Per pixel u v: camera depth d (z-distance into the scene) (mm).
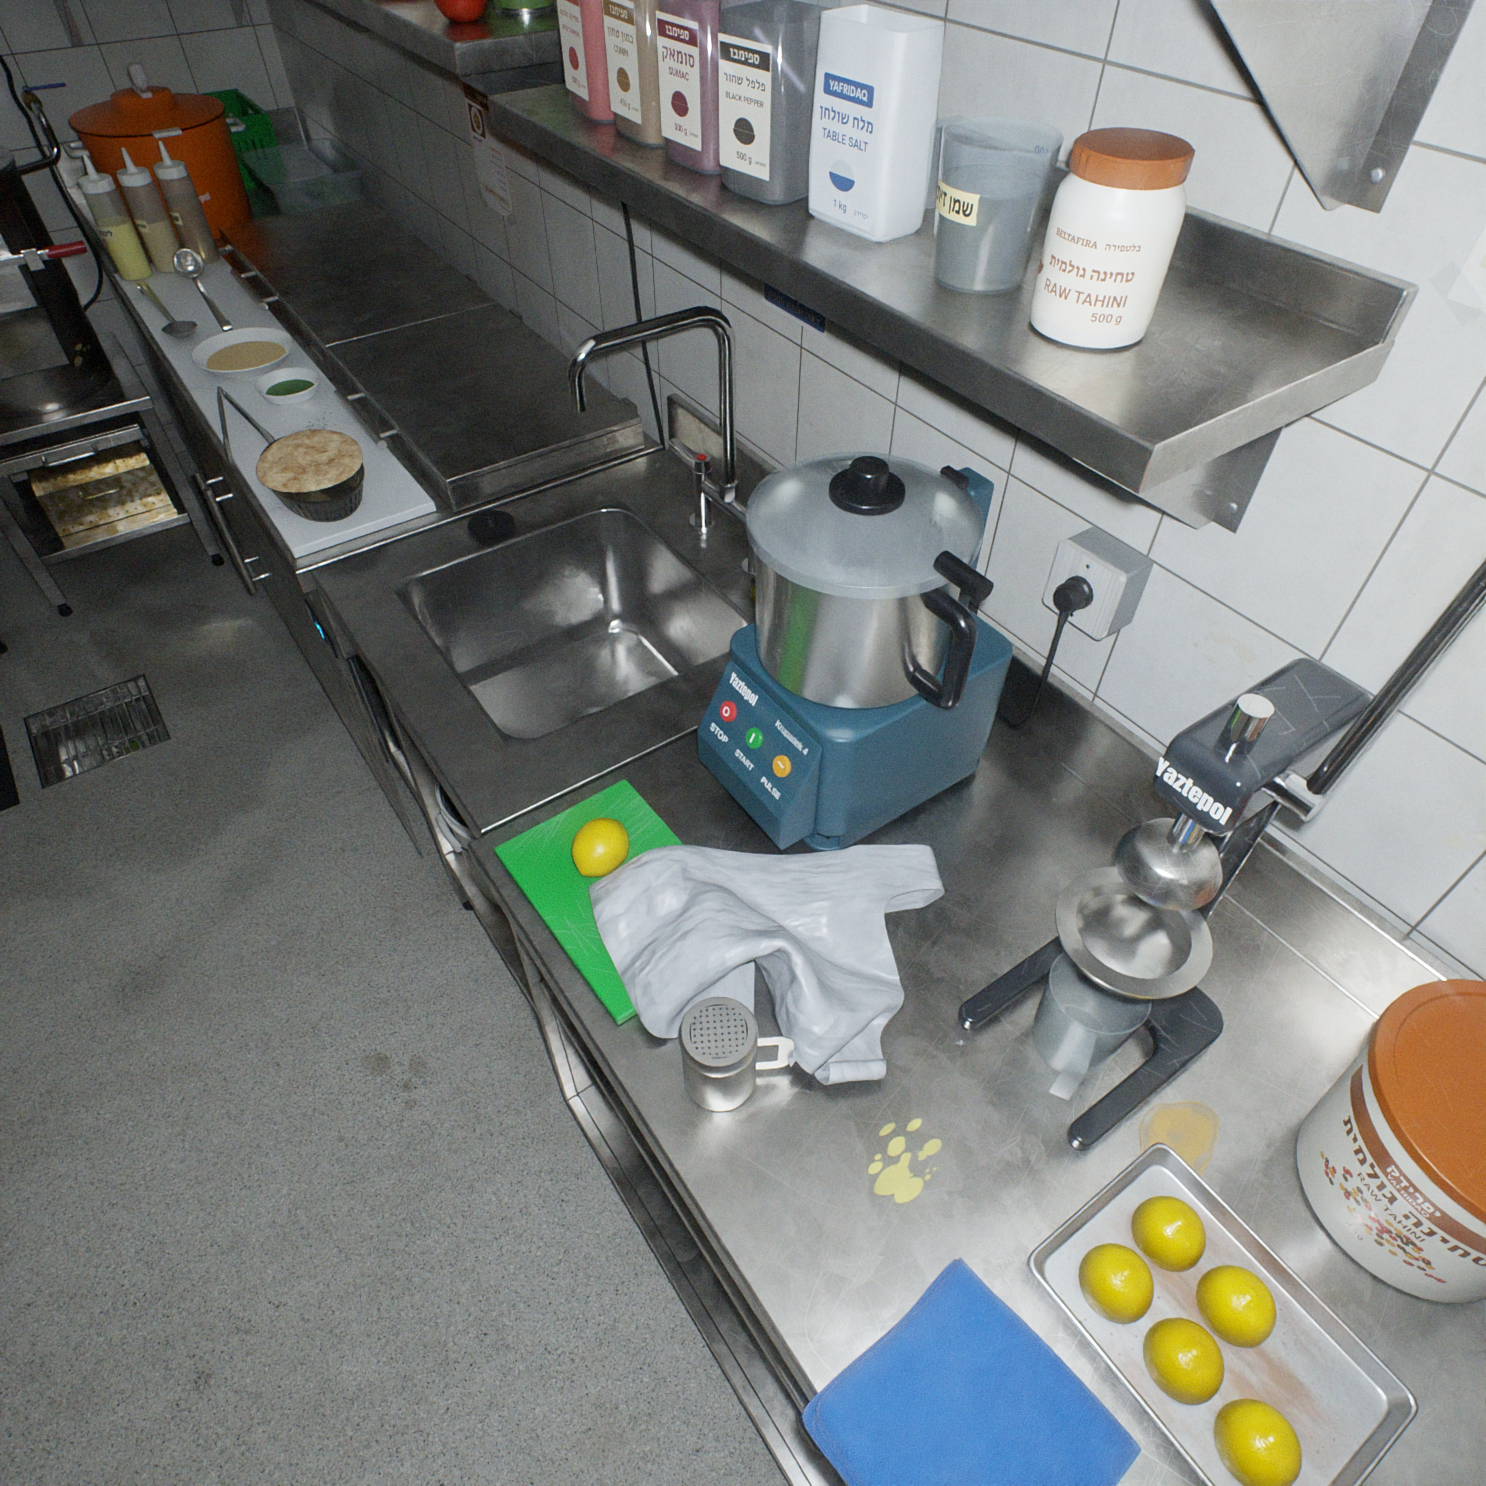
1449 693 820
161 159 2248
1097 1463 729
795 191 935
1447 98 656
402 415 1694
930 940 1046
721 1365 1408
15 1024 1944
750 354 1462
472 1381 1532
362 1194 1724
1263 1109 921
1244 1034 973
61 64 2522
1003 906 1076
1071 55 858
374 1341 1569
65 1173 1747
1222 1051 961
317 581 1474
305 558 1511
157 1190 1728
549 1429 1490
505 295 2148
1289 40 582
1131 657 1093
